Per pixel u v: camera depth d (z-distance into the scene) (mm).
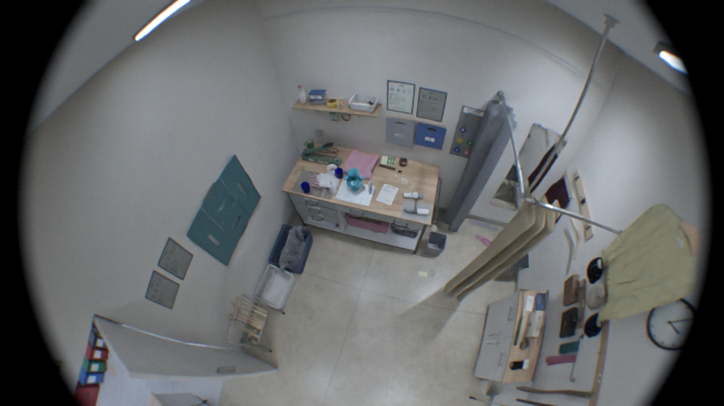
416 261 2812
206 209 1561
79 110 317
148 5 169
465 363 2093
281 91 2180
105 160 584
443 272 2716
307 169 2528
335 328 2427
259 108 1940
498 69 1369
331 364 2197
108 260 650
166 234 1197
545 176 2013
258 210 2357
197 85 1151
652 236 396
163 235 1168
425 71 1634
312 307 2561
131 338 638
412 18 1267
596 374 539
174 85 950
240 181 1922
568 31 745
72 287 341
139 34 342
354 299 2604
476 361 2084
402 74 1723
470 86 1603
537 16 813
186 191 1348
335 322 2465
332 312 2528
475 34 1205
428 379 2042
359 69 1787
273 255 2725
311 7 1324
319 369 2162
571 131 1441
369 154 2601
